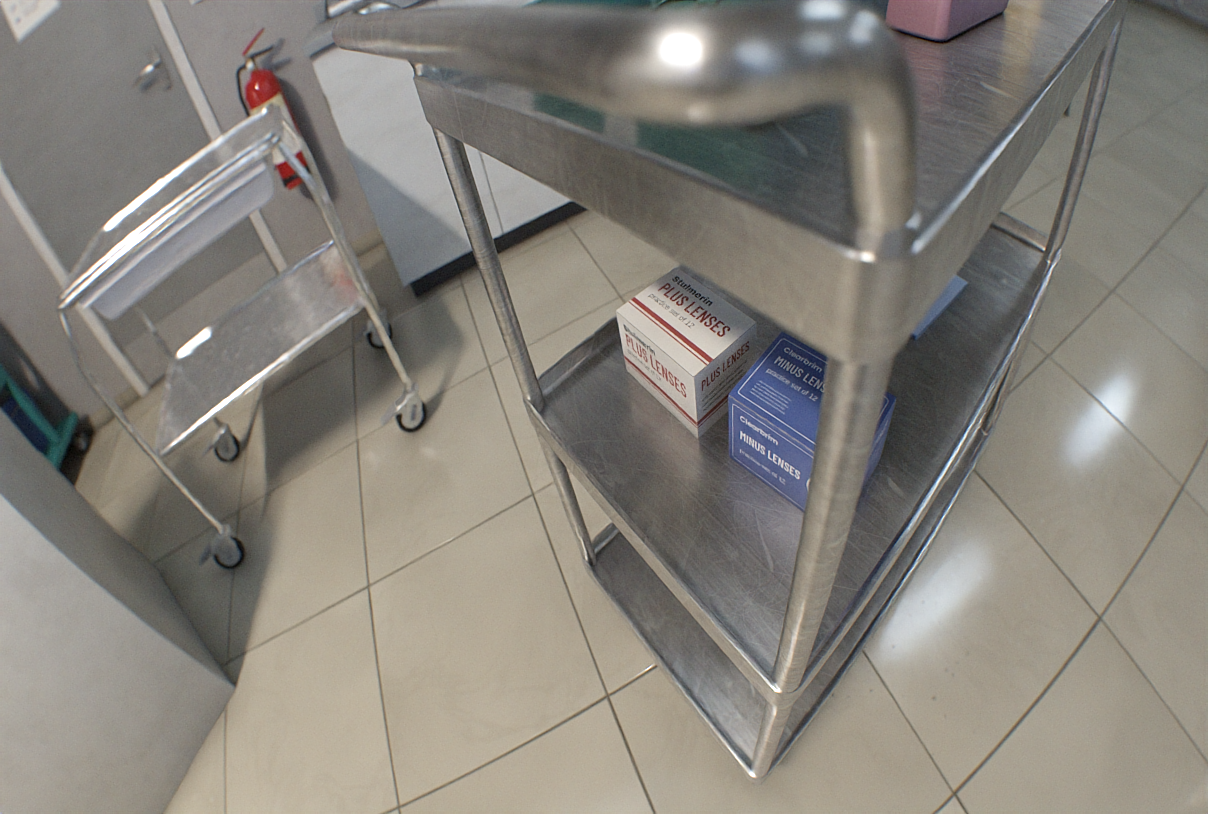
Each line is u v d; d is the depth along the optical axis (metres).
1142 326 1.103
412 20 0.197
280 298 1.323
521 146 0.299
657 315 0.600
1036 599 0.810
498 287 0.549
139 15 1.317
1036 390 1.083
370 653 1.050
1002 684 0.746
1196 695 0.588
